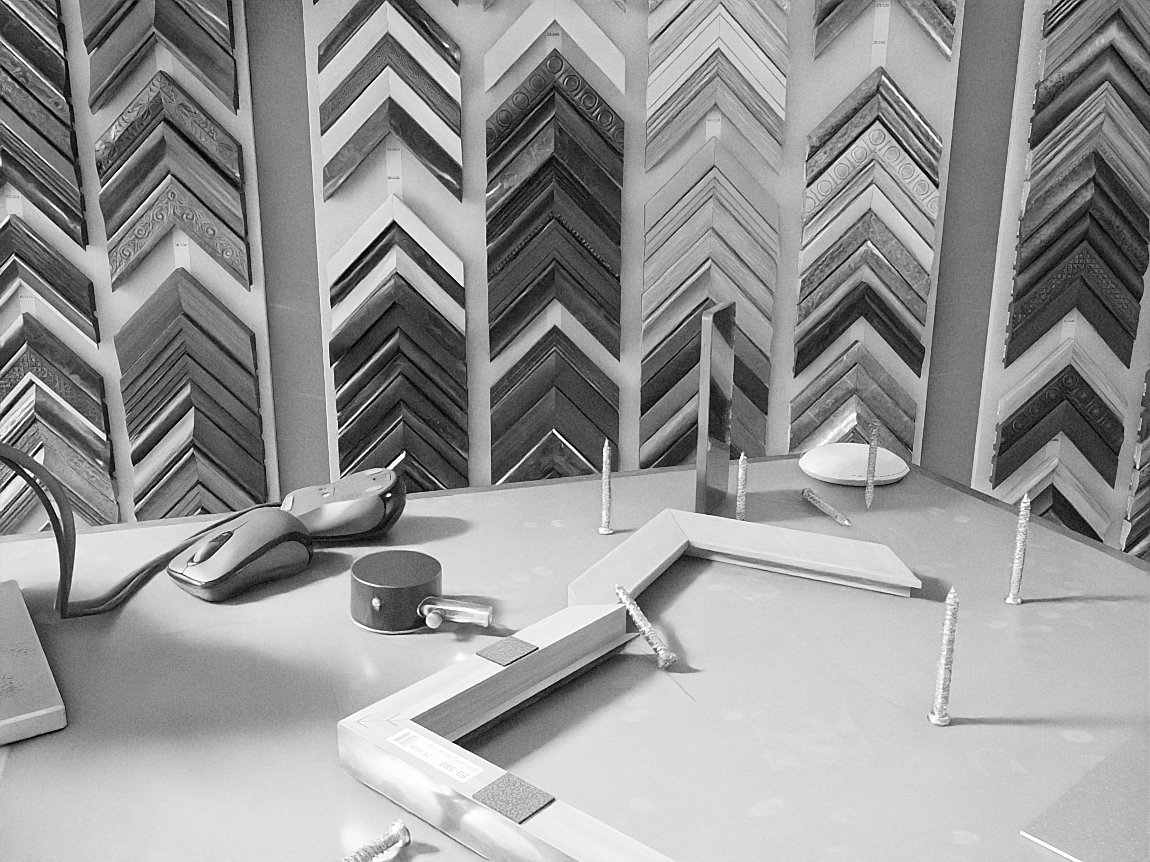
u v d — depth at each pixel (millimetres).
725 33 1549
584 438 1704
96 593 638
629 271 1659
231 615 608
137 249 1594
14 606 588
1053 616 613
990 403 1744
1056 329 1715
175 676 535
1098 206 1640
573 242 1620
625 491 844
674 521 710
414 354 1647
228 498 1709
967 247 1685
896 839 409
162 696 515
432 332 1619
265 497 1714
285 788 440
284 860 394
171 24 1515
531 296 1640
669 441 1712
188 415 1676
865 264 1660
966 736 483
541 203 1600
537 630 523
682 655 561
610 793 438
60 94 1528
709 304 1653
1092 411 1729
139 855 397
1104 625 601
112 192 1562
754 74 1566
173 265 1625
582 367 1675
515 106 1560
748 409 1711
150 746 471
